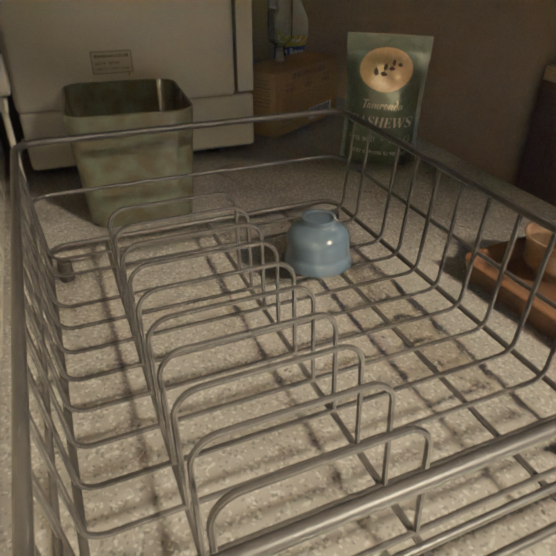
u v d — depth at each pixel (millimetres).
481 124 1580
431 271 527
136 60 674
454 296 491
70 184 691
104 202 573
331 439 350
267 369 263
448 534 216
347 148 780
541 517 305
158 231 544
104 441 316
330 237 461
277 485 320
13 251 301
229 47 712
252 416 365
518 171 1743
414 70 706
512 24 1448
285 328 412
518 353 388
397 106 719
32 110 655
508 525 301
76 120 518
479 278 497
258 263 534
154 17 658
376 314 466
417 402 379
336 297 486
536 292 365
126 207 413
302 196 672
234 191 682
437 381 397
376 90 718
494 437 324
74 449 310
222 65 720
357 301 482
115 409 368
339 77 1320
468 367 378
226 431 229
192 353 418
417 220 621
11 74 628
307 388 388
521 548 265
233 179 715
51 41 627
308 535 164
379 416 367
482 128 1589
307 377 369
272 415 237
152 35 667
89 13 628
